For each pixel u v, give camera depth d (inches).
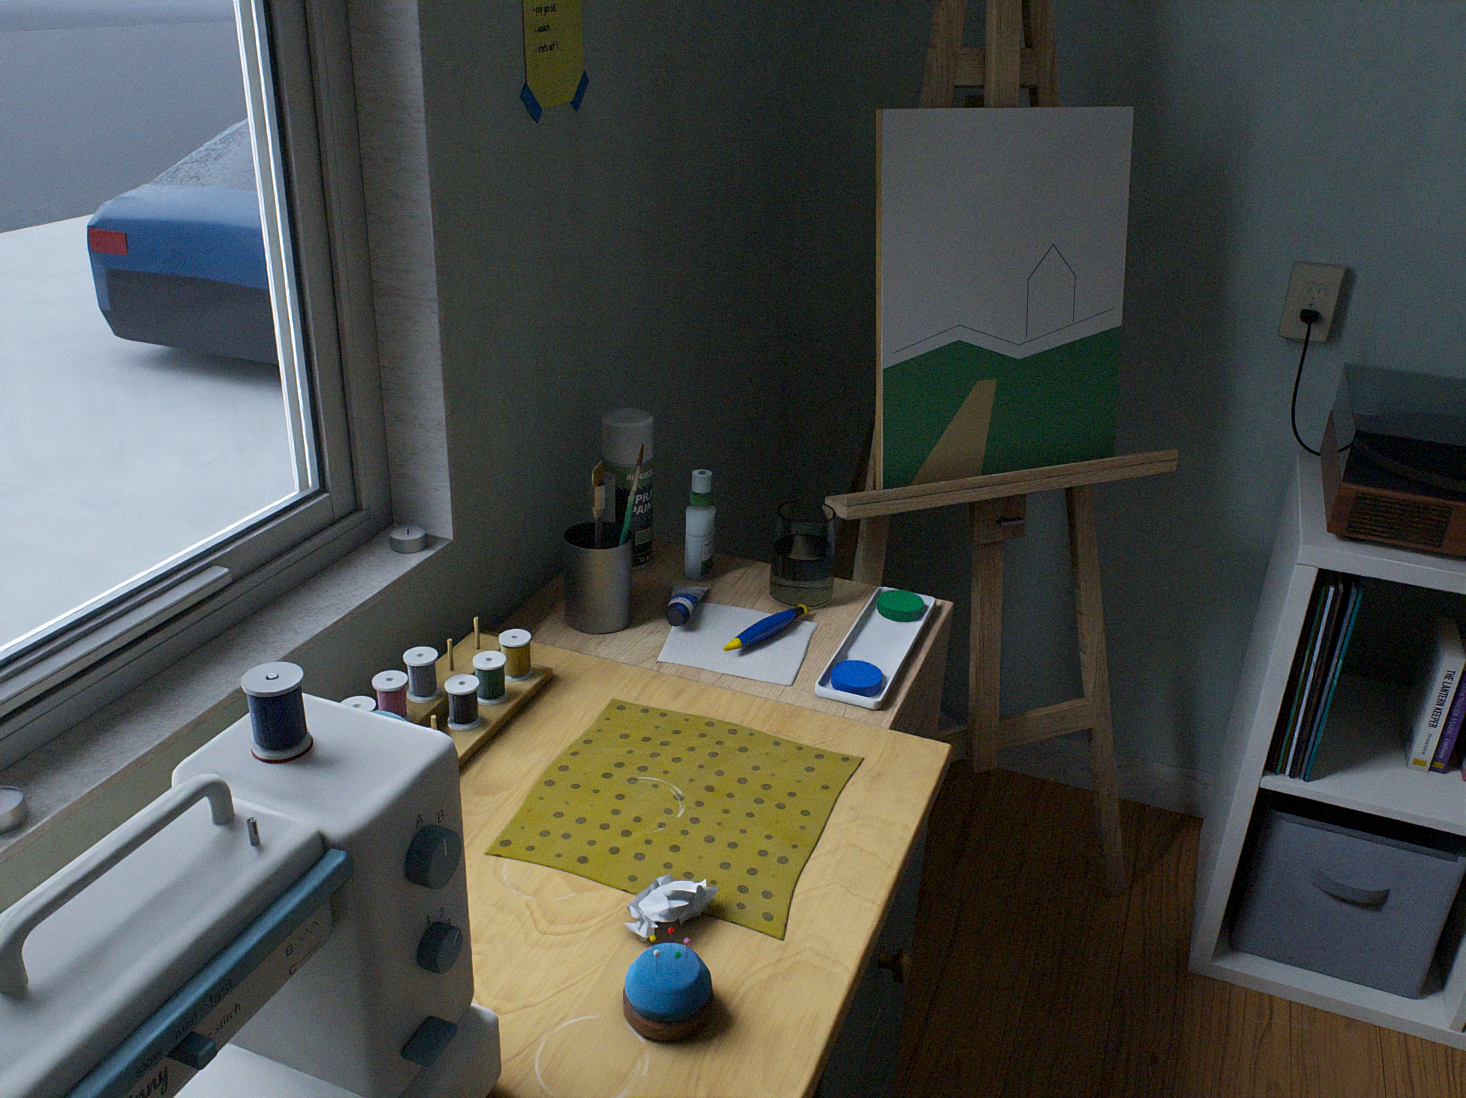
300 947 26.20
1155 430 84.33
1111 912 84.29
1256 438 82.10
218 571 44.80
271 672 27.76
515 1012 36.37
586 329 61.70
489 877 41.53
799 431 94.21
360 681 49.49
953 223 65.38
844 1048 41.95
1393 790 71.81
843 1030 41.02
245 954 23.70
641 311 67.28
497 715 49.20
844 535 88.40
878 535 70.36
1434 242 73.90
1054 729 79.49
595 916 40.07
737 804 45.56
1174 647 89.99
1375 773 73.27
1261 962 78.95
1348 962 77.12
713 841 43.63
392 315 50.18
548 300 57.60
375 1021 28.53
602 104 58.76
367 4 45.14
